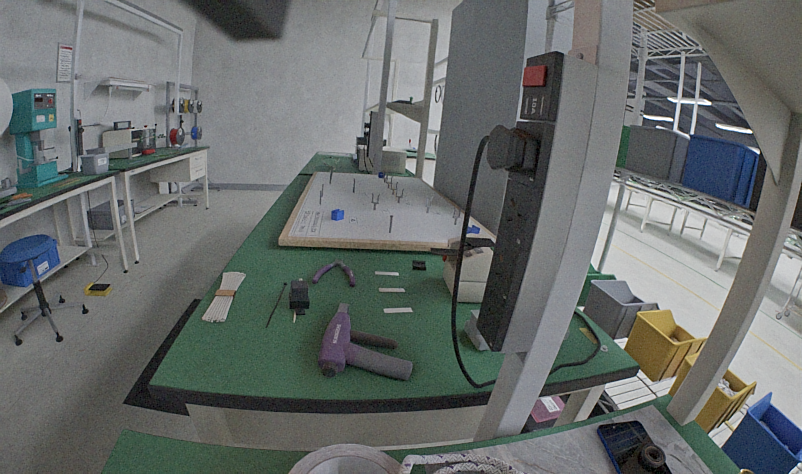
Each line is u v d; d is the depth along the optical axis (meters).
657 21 0.589
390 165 2.111
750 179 0.427
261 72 4.106
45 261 1.426
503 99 1.082
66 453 0.704
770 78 0.145
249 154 4.520
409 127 4.696
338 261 0.723
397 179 1.741
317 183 1.449
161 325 1.536
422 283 0.687
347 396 0.378
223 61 3.950
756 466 0.281
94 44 1.845
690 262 3.570
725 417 0.421
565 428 0.338
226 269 0.654
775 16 0.079
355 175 1.744
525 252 0.259
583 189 0.248
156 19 2.294
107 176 1.648
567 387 0.426
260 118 4.352
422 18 1.644
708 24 0.130
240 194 4.415
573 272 0.278
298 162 4.673
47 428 0.752
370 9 3.966
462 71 1.474
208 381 0.362
